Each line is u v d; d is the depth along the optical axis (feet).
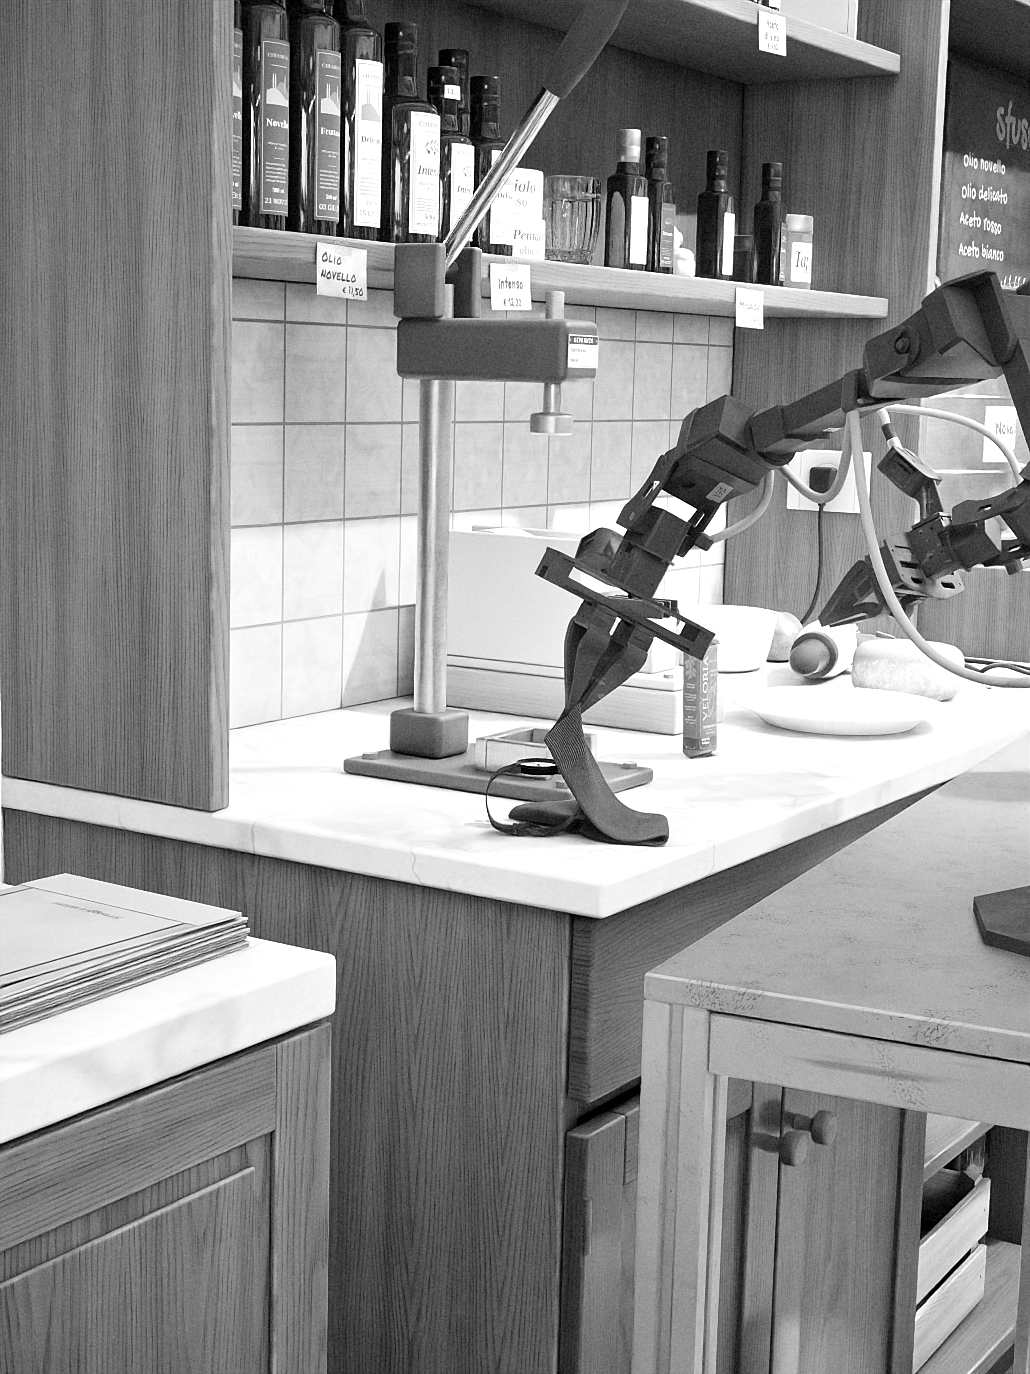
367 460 7.425
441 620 6.277
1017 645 9.191
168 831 5.749
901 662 7.881
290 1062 4.230
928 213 9.112
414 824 5.569
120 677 5.776
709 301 7.865
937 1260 8.081
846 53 8.631
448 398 6.188
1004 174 12.252
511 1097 5.249
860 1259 6.825
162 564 5.646
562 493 8.558
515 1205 5.278
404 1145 5.454
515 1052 5.227
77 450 5.773
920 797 6.800
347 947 5.488
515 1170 5.267
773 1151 6.022
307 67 5.952
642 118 8.797
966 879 4.744
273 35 5.790
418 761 6.224
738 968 3.979
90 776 5.881
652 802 5.937
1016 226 12.505
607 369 8.762
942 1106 3.710
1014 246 12.510
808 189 9.406
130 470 5.673
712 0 7.630
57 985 3.864
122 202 5.584
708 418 5.177
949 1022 3.682
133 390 5.635
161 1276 3.963
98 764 5.859
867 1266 6.884
